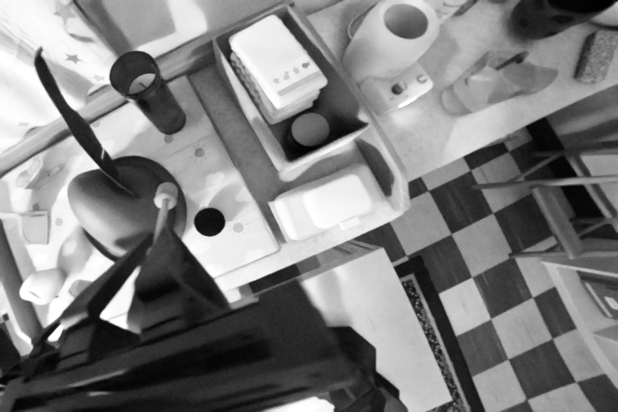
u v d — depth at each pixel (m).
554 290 1.081
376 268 0.536
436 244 1.194
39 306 0.490
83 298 0.105
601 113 0.863
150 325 0.079
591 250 0.808
